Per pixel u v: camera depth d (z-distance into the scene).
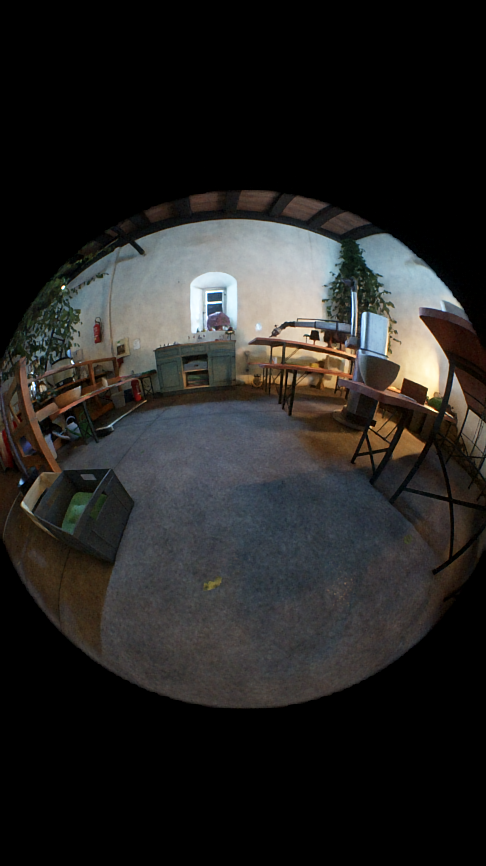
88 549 0.242
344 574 0.311
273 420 1.307
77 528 0.212
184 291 1.615
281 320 2.174
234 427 1.184
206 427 1.192
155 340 2.065
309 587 0.302
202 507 0.568
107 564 0.294
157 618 0.201
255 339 1.311
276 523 0.508
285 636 0.183
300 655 0.119
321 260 1.232
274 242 1.022
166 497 0.598
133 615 0.181
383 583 0.232
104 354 1.887
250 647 0.161
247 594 0.302
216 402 1.811
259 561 0.391
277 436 1.059
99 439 1.086
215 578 0.340
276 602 0.277
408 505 0.462
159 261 1.032
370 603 0.195
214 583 0.326
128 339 1.893
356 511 0.510
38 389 0.565
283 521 0.513
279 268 1.474
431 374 0.897
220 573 0.356
